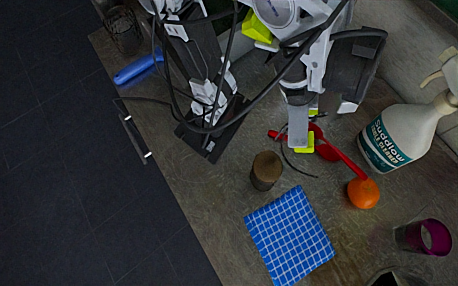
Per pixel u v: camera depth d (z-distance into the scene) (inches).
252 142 23.19
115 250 52.18
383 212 21.17
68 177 57.25
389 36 19.22
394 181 22.07
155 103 24.46
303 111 13.54
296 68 10.70
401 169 22.44
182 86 25.13
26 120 61.93
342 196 21.59
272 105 24.50
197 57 15.10
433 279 19.50
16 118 62.09
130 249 52.27
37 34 70.88
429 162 20.98
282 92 13.36
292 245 20.03
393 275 33.73
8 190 56.15
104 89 65.07
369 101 23.30
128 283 50.16
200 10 14.16
